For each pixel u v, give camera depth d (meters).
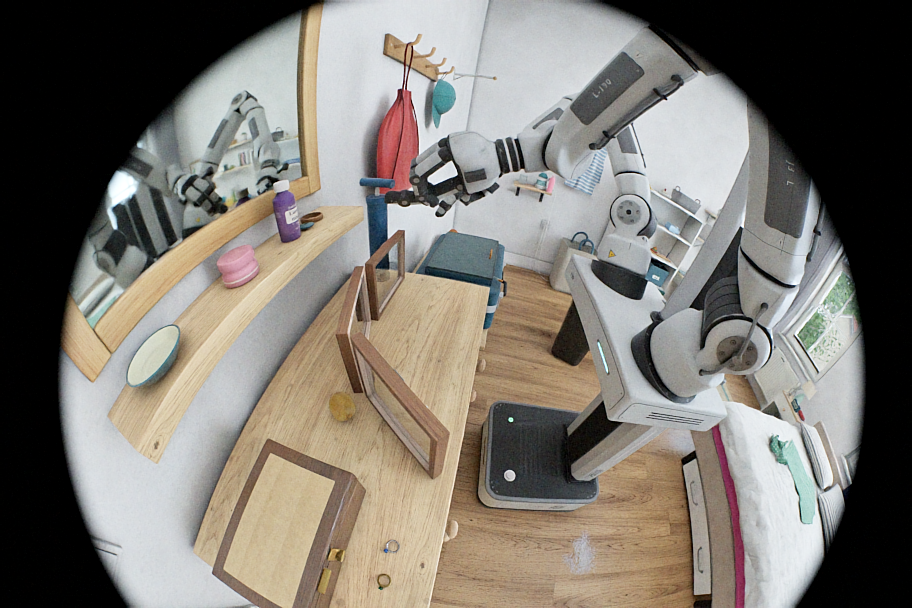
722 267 0.388
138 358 0.163
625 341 0.451
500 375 1.712
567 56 0.915
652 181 1.596
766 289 0.155
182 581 0.204
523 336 1.979
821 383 1.069
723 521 0.887
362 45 0.269
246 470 0.366
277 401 0.463
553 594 0.939
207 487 0.322
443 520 0.385
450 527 0.454
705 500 1.086
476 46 0.915
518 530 1.136
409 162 0.722
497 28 0.803
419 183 0.331
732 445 0.979
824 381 1.024
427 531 0.370
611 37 0.623
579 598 0.923
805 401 1.299
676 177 1.462
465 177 0.309
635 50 0.080
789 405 1.296
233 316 0.255
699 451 1.272
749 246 0.156
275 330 0.495
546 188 1.889
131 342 0.157
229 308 0.253
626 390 0.383
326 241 0.421
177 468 0.252
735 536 0.758
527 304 2.254
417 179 0.322
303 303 0.578
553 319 2.178
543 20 0.660
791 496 0.671
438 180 1.432
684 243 1.805
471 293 0.761
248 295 0.274
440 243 1.200
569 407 1.628
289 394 0.478
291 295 0.521
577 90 1.159
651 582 0.948
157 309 0.192
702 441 1.267
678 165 1.363
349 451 0.432
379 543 0.347
